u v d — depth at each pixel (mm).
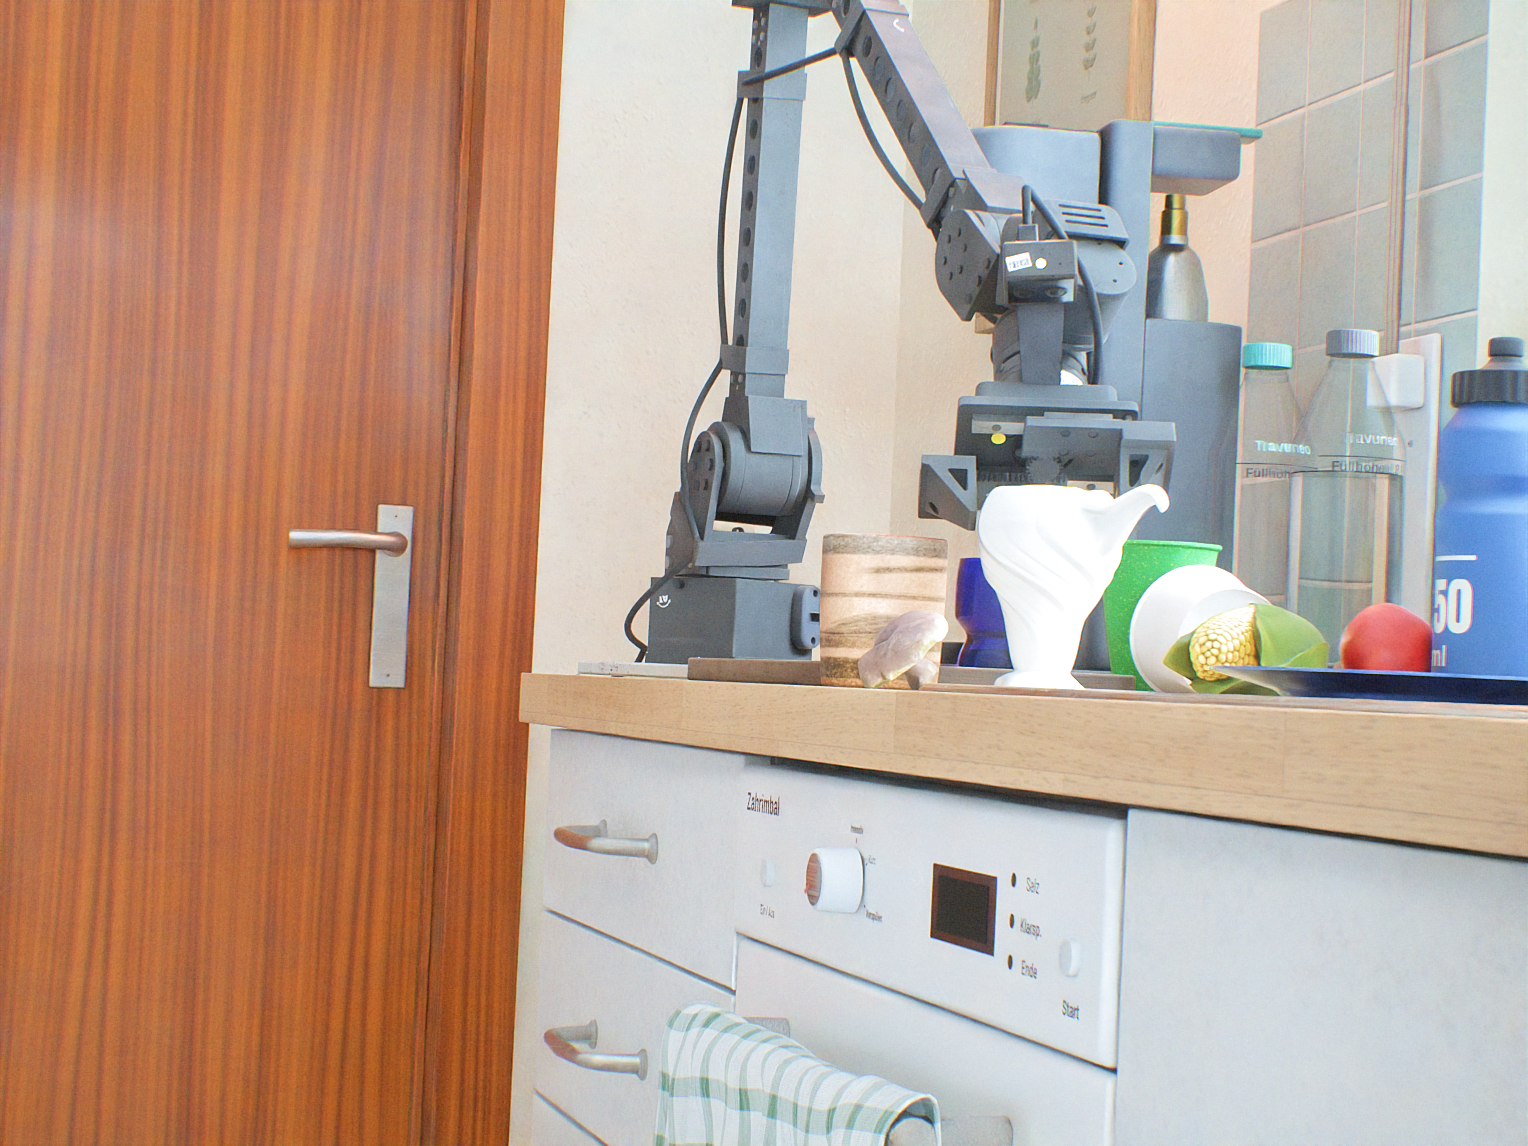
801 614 2263
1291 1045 1044
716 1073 1547
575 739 2263
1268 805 1014
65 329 3331
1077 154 2328
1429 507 2181
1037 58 3029
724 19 3429
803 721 1571
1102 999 1206
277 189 3397
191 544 3362
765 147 2230
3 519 3309
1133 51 2756
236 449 3378
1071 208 1799
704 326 3414
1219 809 1053
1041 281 1706
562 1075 2242
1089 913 1223
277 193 3397
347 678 3405
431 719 3405
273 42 3399
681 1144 1611
